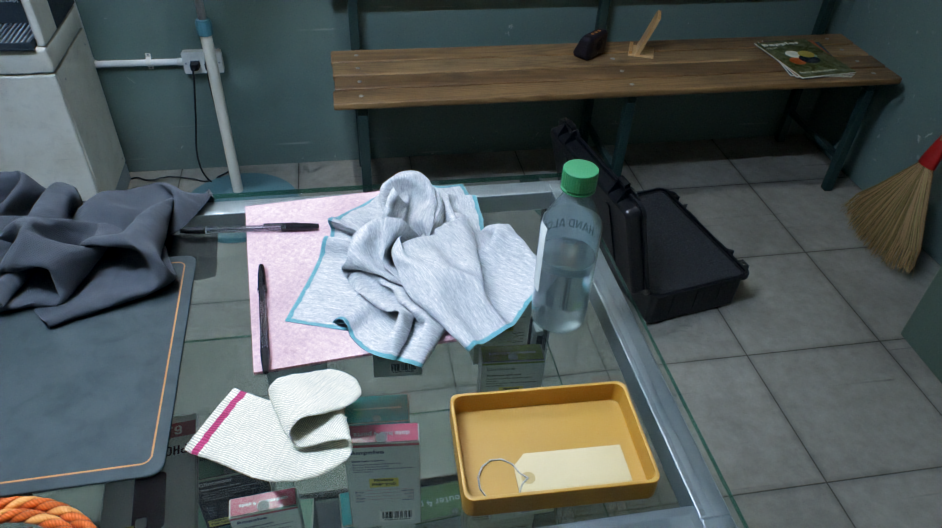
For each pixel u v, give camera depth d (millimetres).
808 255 2303
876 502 1622
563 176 596
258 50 2312
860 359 1960
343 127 2539
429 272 684
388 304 674
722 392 1850
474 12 2354
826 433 1763
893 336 2034
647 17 2471
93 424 583
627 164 2682
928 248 2332
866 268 2264
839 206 2524
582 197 596
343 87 2105
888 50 2432
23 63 1864
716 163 2713
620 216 1748
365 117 2090
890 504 1619
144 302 692
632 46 2374
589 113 2615
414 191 794
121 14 2172
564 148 1955
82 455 560
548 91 2139
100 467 553
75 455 560
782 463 1691
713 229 2390
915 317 1980
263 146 2533
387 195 774
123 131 2409
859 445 1740
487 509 530
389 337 645
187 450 568
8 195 738
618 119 2717
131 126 2403
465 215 770
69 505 524
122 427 581
